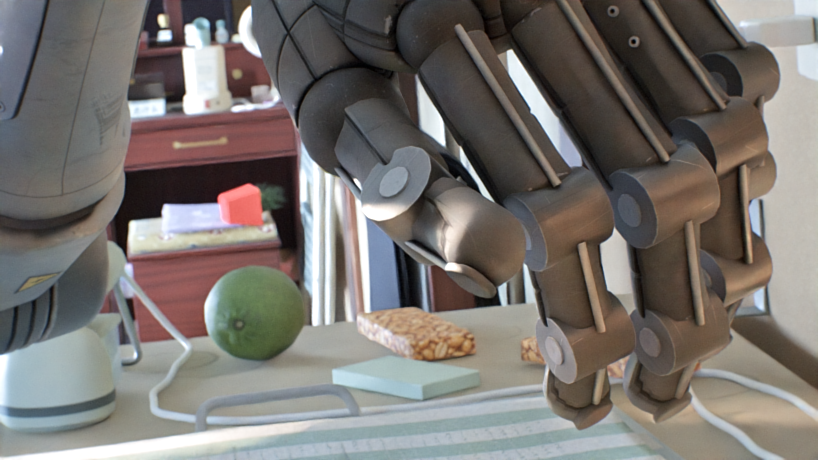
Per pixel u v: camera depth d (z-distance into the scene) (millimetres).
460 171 1719
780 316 1489
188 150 5443
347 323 1608
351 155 549
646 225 533
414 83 3828
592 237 528
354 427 1254
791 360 1473
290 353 1521
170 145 5437
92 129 807
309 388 1314
